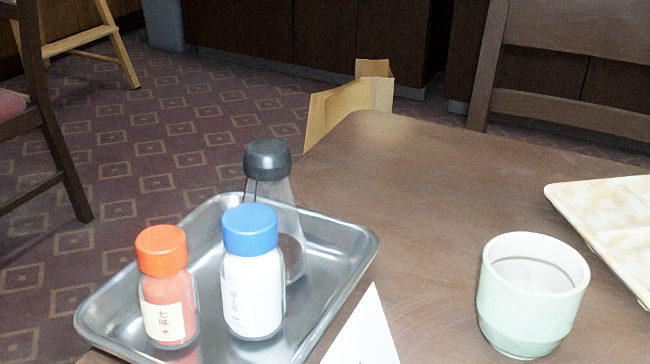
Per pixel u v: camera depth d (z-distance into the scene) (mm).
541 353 429
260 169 452
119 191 1966
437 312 485
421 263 537
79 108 2503
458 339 460
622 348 455
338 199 624
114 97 2604
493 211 609
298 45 2672
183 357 440
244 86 2729
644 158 2211
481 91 1070
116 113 2468
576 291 400
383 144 729
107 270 1630
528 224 591
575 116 1036
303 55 2684
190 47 3116
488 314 431
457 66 2338
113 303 460
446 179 661
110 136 2294
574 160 702
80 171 2070
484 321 439
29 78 1527
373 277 520
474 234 575
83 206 1778
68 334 1430
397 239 567
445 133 756
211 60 3006
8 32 2698
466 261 541
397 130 761
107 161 2132
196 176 2054
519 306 406
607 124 1016
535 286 471
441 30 2564
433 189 643
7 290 1556
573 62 2142
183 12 2870
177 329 431
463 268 532
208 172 2078
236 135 2317
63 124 2375
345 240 535
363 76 2106
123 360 438
